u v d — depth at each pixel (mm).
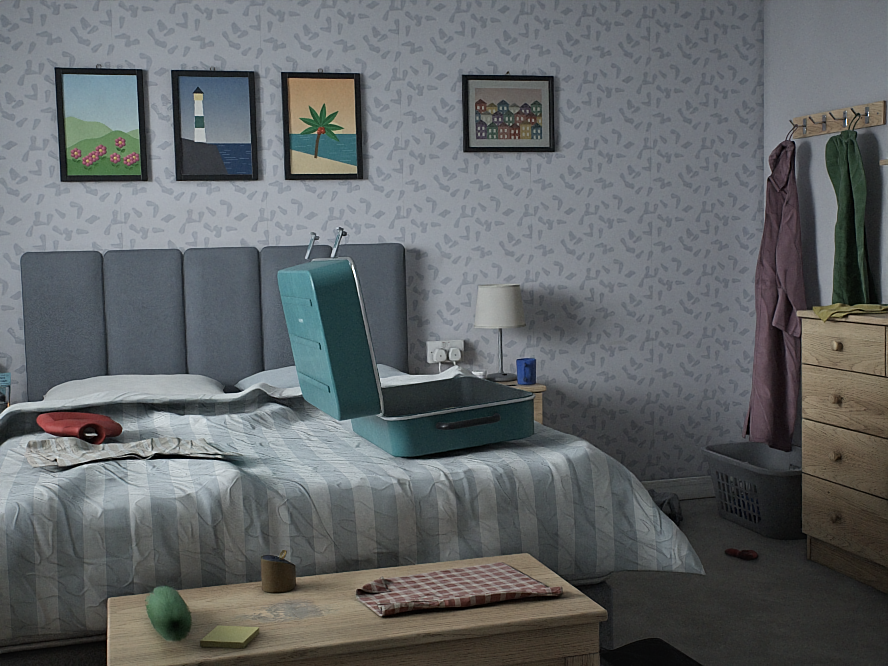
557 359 4695
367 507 2405
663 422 4849
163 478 2464
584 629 2064
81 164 4118
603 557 2545
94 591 2237
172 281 4161
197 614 2087
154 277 4143
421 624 2000
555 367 4695
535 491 2510
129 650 1910
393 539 2414
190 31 4203
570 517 2529
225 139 4252
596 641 2072
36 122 4077
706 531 4364
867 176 4241
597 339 4738
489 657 2016
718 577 3777
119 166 4154
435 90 4474
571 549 2533
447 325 4553
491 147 4539
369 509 2405
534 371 4298
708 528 4408
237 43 4252
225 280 4209
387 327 4391
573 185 4662
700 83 4789
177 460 2528
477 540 2460
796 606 3468
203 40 4217
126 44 4144
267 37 4281
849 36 4307
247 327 4244
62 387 3818
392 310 4391
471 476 2489
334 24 4347
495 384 2951
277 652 1890
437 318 4540
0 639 2218
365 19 4379
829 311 3714
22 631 2227
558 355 4695
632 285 4766
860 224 4137
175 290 4168
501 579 2245
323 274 2526
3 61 4034
